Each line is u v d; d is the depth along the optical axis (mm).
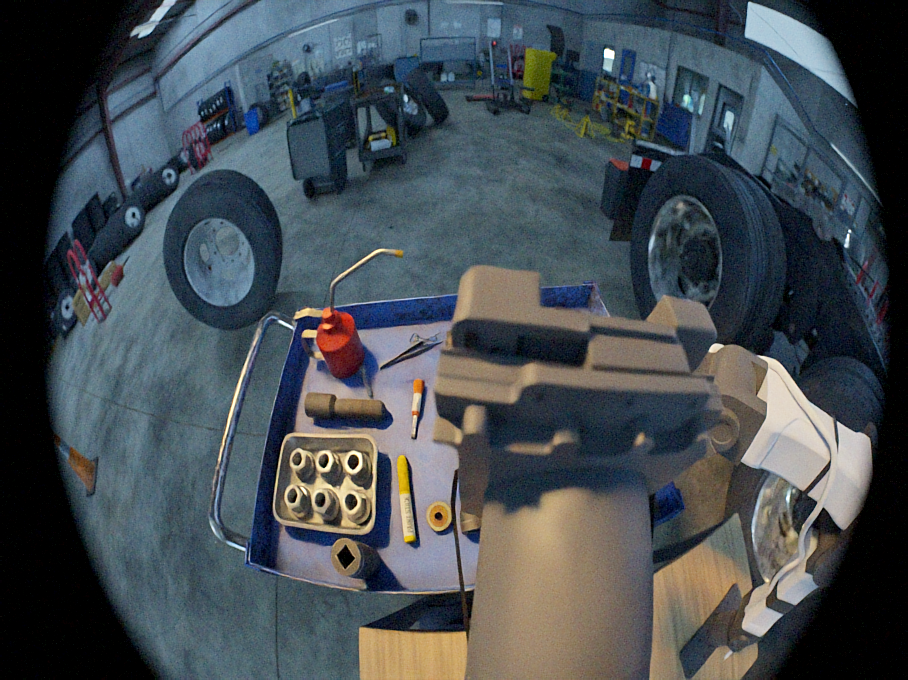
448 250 2181
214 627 500
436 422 60
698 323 58
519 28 9235
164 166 4547
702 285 1212
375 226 2423
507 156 3538
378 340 578
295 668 546
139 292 2022
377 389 508
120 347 1404
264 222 1391
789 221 740
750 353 160
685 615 245
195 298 1299
